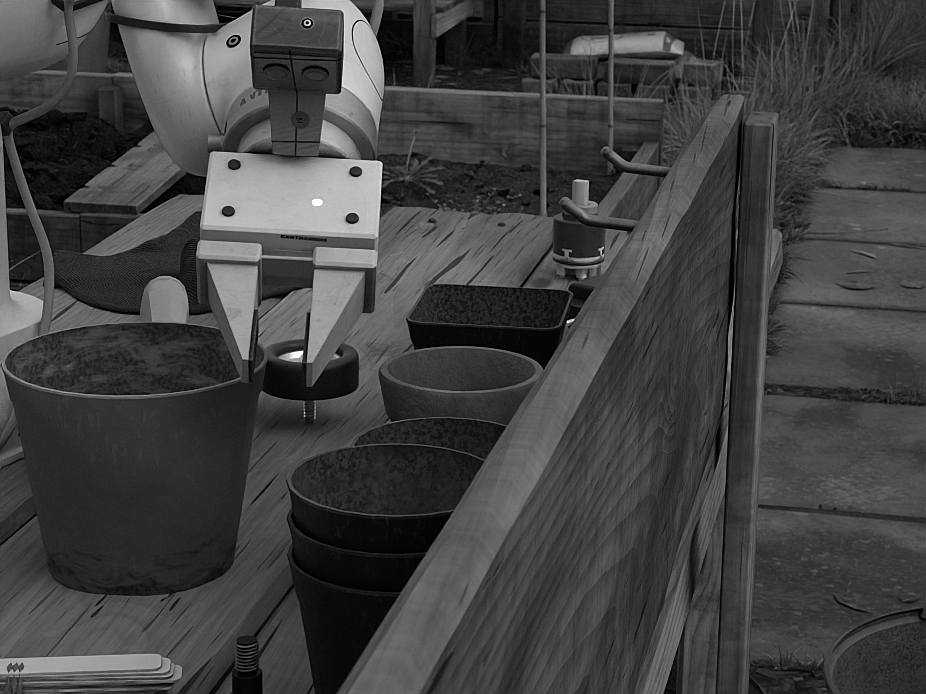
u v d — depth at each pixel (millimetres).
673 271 1018
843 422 4002
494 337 1278
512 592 651
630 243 964
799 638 3078
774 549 3398
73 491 1069
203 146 1139
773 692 2912
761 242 1315
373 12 1189
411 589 587
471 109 5179
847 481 3701
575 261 1687
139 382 1166
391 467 970
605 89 7141
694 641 1902
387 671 534
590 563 820
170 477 1065
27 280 4373
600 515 836
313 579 906
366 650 557
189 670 1005
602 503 837
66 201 4322
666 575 1077
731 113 1283
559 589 751
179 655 1021
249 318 1023
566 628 775
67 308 1597
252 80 1047
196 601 1083
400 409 1173
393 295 1648
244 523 1184
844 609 3178
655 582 1035
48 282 1290
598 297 876
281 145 1070
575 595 790
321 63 1026
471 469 955
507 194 4864
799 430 3957
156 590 1089
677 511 1114
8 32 1256
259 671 910
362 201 1066
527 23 7920
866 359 4392
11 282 4383
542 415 731
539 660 721
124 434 1050
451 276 1698
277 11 1022
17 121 1301
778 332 4571
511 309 1362
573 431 749
